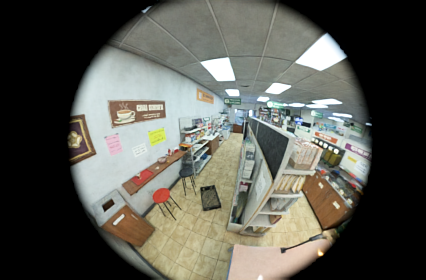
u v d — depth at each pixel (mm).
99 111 441
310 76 978
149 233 741
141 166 1148
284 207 626
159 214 1191
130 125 908
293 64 887
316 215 900
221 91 3797
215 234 1017
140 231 611
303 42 395
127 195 816
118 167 743
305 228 782
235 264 339
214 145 3865
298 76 1183
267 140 877
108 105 532
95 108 386
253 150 1171
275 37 502
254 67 1364
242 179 1012
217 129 4684
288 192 513
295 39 411
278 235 856
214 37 659
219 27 496
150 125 1280
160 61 1009
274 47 674
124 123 805
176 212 1335
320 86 1126
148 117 1202
